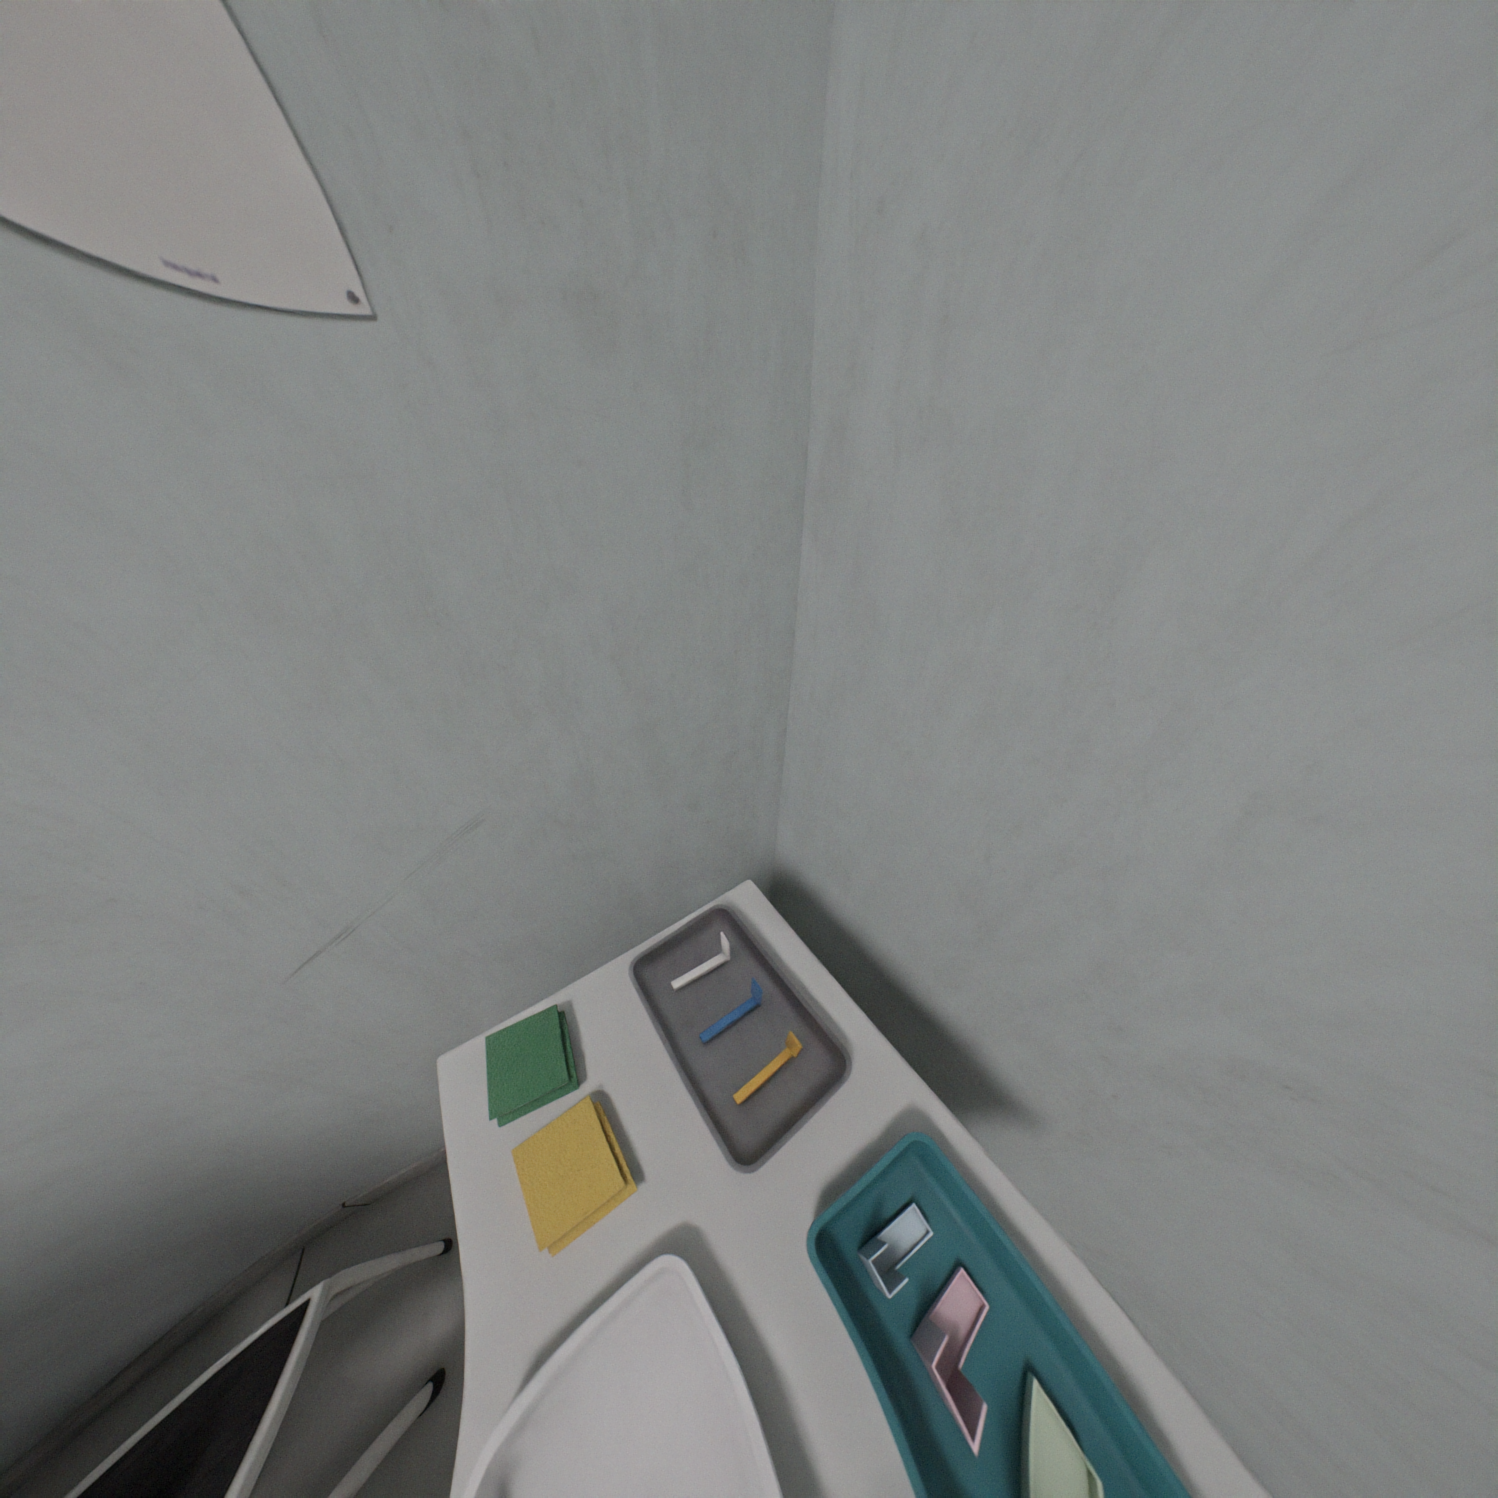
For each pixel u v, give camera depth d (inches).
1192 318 5.78
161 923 10.07
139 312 5.55
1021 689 11.93
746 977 15.23
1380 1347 9.10
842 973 30.88
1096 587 9.15
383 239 6.42
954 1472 6.09
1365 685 5.67
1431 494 4.86
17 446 5.60
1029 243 7.04
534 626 13.09
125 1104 12.07
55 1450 20.45
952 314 9.00
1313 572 5.73
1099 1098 13.58
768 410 13.48
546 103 6.59
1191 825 8.89
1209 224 5.41
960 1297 7.49
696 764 21.69
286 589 8.66
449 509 9.99
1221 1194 10.37
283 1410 14.69
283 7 5.26
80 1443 20.81
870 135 8.37
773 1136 10.82
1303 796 6.72
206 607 7.77
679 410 11.90
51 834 7.84
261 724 9.68
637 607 14.91
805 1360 7.01
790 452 14.92
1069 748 11.24
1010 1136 19.30
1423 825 5.69
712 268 9.93
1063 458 8.57
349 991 15.90
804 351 12.88
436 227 6.70
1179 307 5.85
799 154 9.16
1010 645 11.73
